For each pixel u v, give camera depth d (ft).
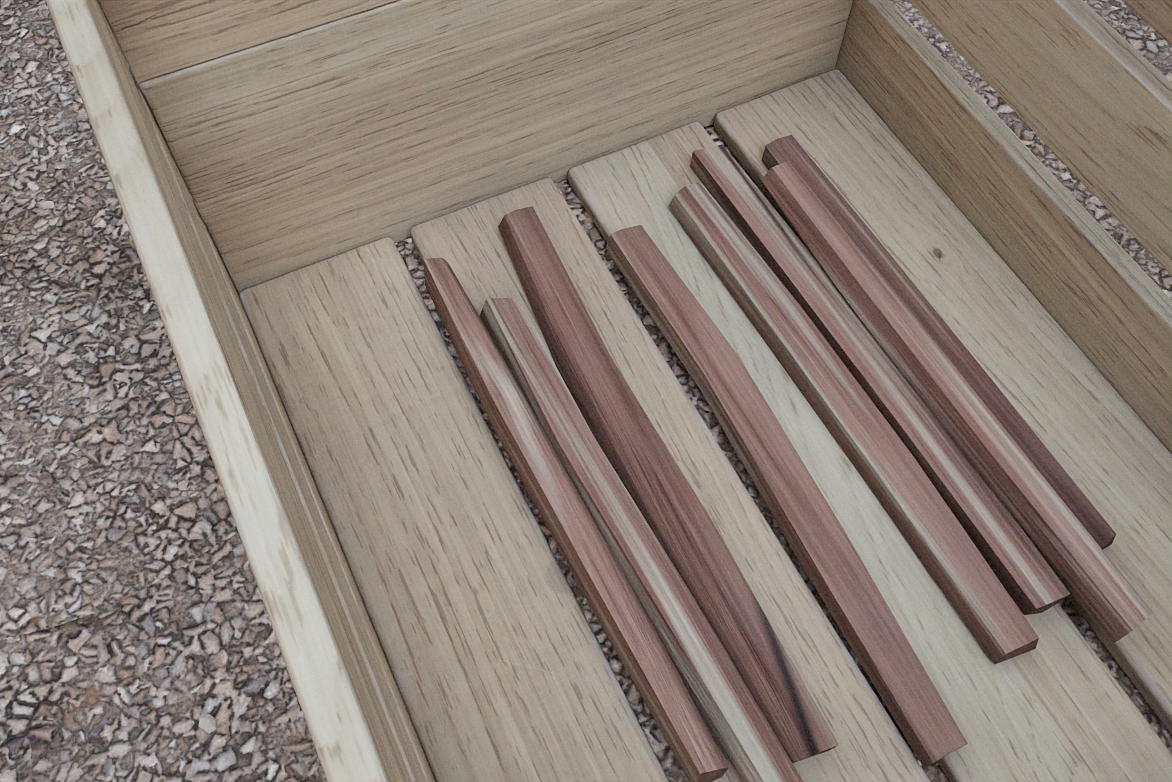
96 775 1.193
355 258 1.507
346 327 1.449
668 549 1.269
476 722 1.186
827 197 1.519
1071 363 1.425
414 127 1.393
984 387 1.359
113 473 1.380
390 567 1.277
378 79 1.302
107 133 0.791
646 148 1.615
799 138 1.625
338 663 0.595
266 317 1.457
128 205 0.757
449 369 1.416
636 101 1.553
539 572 1.274
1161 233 1.239
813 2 1.558
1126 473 1.343
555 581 1.268
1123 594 1.197
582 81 1.468
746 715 1.157
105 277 1.535
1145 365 1.345
